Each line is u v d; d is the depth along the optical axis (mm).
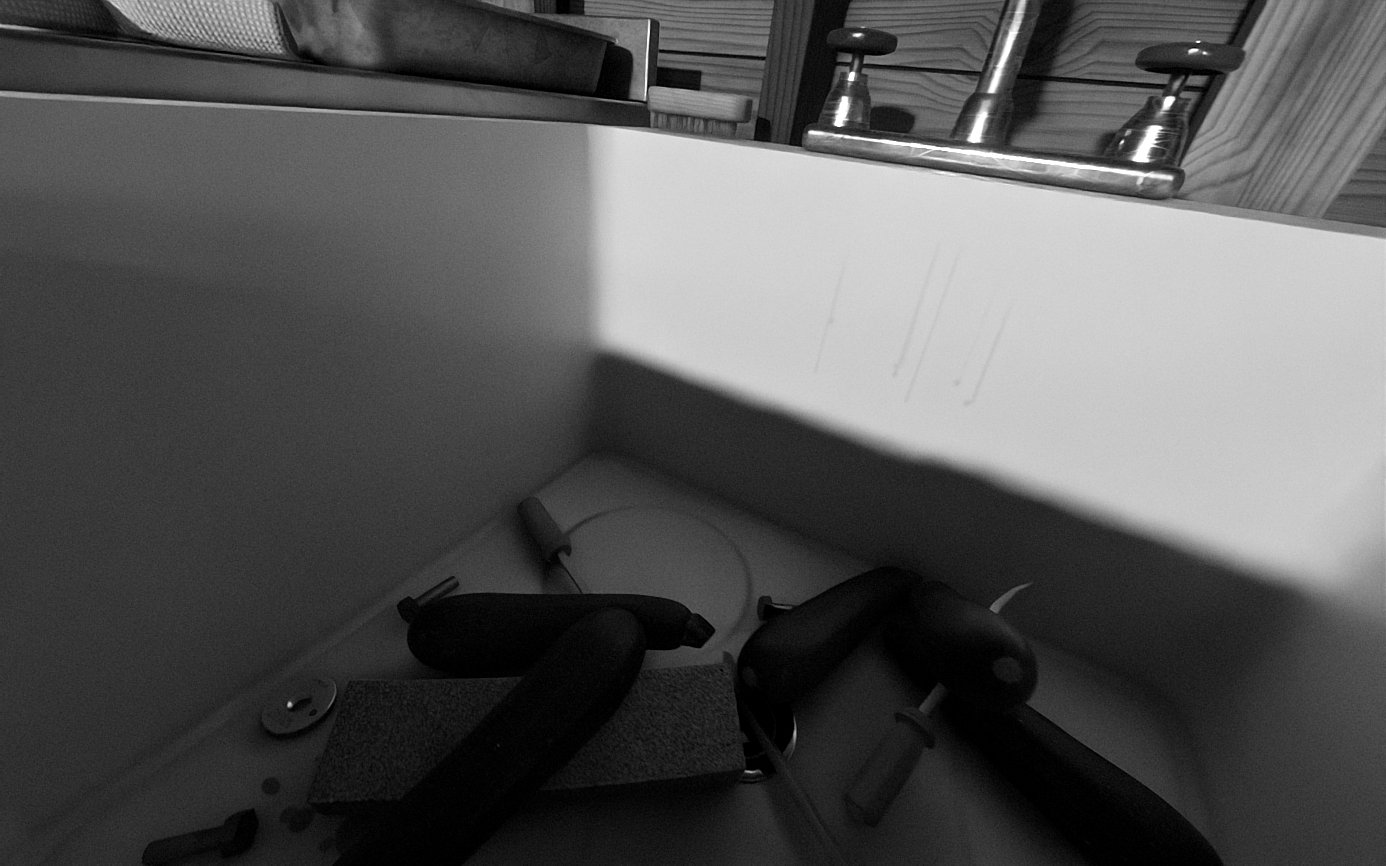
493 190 378
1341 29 316
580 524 492
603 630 294
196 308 254
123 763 282
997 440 388
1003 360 368
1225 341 307
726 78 586
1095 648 405
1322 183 343
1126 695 394
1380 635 271
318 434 321
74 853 258
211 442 275
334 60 362
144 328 240
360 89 308
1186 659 373
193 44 282
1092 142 456
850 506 467
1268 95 340
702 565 463
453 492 428
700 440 525
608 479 554
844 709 362
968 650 264
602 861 277
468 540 456
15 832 251
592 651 282
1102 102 443
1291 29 325
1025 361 361
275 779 293
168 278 242
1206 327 309
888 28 495
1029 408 370
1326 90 328
